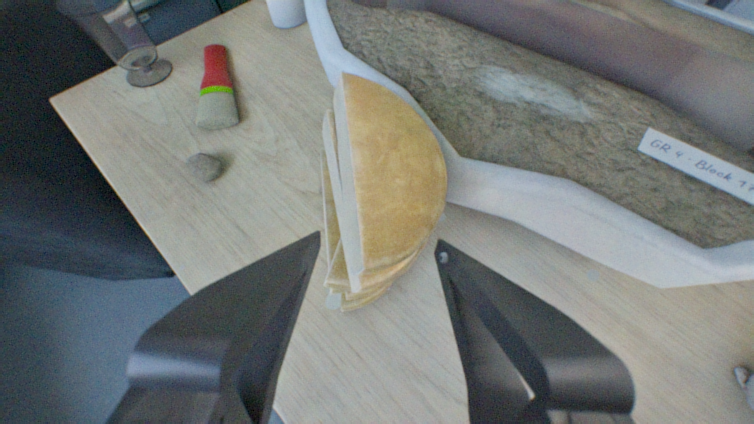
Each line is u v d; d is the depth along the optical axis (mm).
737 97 222
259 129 412
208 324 66
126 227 735
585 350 67
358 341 286
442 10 310
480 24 298
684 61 237
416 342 285
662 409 259
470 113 250
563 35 266
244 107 432
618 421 61
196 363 59
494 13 285
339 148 202
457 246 330
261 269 92
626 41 249
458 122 245
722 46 290
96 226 669
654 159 226
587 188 215
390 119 194
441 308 299
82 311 1068
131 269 949
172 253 328
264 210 353
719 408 259
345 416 258
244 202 358
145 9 1416
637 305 299
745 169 222
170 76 465
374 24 308
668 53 241
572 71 273
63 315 1062
